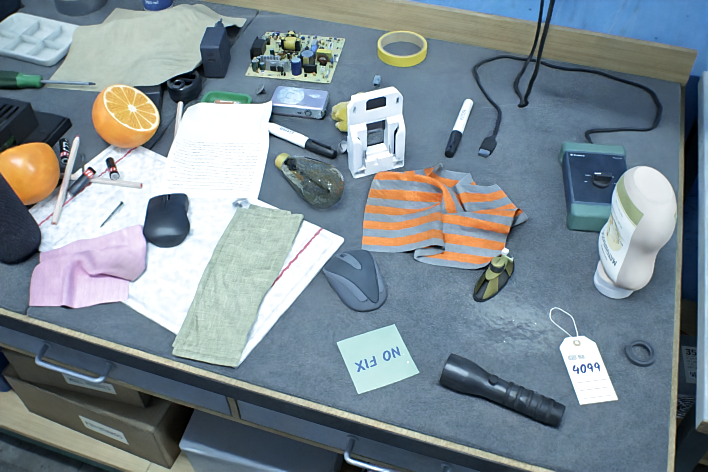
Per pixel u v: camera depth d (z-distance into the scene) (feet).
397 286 3.046
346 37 4.340
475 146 3.649
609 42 3.998
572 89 3.969
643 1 3.852
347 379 2.744
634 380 2.723
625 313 2.937
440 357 2.806
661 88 3.973
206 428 4.219
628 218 2.636
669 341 2.840
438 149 3.636
